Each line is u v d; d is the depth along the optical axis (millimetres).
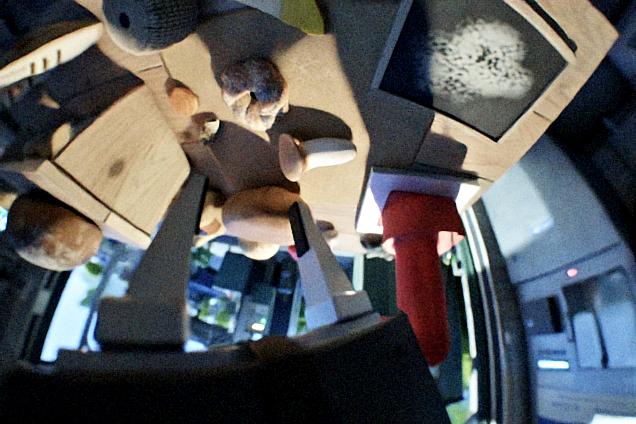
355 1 112
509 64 121
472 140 217
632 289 228
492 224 1160
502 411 519
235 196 304
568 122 647
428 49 135
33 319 472
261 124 219
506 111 165
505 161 231
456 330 1915
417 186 294
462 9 96
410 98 185
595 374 255
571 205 545
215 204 375
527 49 101
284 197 295
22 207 83
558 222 614
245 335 3076
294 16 118
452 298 2149
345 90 192
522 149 204
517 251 865
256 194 289
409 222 288
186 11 97
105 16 60
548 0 58
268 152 288
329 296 71
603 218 383
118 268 7011
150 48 98
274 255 3477
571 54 80
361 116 219
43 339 504
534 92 133
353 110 213
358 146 261
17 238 73
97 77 148
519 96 144
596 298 456
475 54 126
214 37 140
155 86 181
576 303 514
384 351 53
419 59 146
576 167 527
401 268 285
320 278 77
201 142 258
